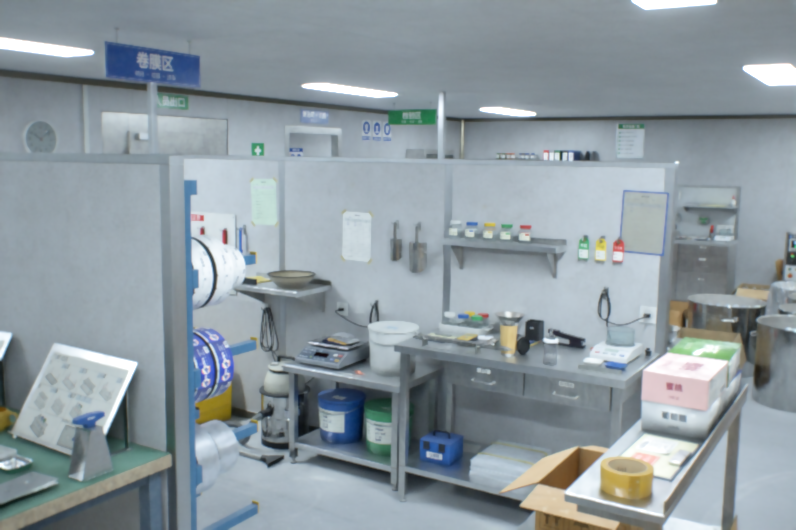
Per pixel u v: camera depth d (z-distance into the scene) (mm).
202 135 7708
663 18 3413
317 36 4082
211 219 5557
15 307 3018
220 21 3668
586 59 4843
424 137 11340
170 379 2616
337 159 4966
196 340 2843
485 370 3939
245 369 5557
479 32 3870
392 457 4404
